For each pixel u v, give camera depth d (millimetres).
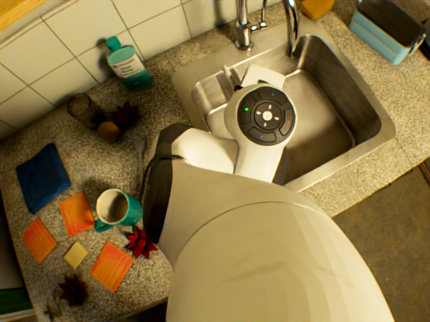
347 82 767
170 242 200
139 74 736
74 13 579
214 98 888
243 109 334
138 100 794
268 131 333
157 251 673
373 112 715
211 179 211
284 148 387
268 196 165
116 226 701
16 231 728
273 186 190
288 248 111
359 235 1457
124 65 683
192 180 216
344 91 801
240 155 361
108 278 662
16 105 727
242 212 149
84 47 681
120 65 678
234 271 106
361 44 767
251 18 832
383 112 701
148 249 660
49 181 745
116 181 735
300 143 877
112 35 692
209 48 816
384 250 1414
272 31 807
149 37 758
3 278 671
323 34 787
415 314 1280
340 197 659
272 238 119
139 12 666
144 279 657
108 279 662
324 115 893
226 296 96
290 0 442
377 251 1419
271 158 355
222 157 378
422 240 1395
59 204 733
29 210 729
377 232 1448
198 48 820
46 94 755
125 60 680
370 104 712
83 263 683
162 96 788
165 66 816
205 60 803
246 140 338
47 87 735
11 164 791
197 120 753
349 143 859
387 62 742
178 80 794
